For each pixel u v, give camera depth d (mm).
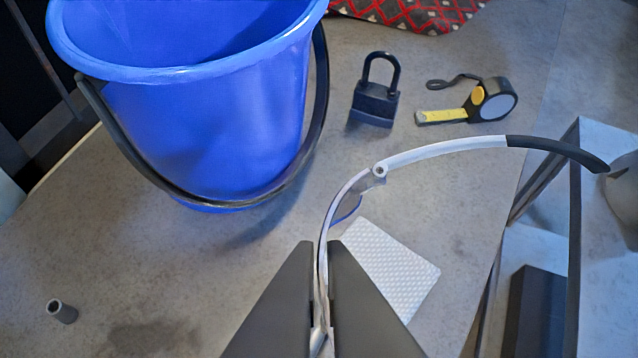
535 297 1104
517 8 825
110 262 495
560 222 1523
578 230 778
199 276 492
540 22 803
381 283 489
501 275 1244
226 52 585
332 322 126
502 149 615
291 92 416
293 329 109
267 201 551
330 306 124
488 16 801
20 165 566
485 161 601
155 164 457
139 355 438
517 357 1016
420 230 536
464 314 478
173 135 386
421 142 615
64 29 336
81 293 472
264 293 126
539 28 791
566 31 2196
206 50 576
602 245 749
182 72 301
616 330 659
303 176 574
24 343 435
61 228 516
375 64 703
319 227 533
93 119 664
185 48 559
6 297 462
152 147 417
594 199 806
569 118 1823
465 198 565
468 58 725
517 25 791
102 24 432
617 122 1830
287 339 105
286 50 358
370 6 752
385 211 550
